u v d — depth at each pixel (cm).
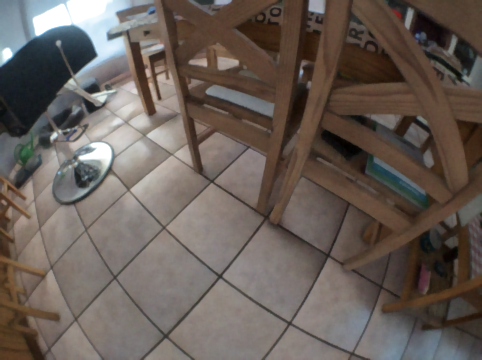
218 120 60.2
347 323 51.2
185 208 84.7
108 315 50.3
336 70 26.1
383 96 23.3
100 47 144.6
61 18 79.4
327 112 33.4
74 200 81.9
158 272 65.3
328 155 44.7
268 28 43.2
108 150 108.0
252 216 83.0
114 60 173.9
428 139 70.1
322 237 76.2
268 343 49.4
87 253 65.9
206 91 61.5
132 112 140.3
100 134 122.4
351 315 53.1
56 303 46.0
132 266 65.6
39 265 55.0
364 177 40.6
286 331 52.1
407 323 43.8
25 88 31.3
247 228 79.3
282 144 50.5
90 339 40.8
